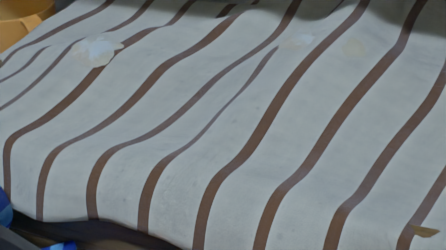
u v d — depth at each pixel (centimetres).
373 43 69.2
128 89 72.0
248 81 69.2
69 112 70.3
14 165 67.1
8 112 70.3
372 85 66.4
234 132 63.2
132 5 90.5
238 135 63.0
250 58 74.6
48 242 71.0
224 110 65.7
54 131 68.4
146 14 88.8
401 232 53.7
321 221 55.5
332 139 63.0
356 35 69.5
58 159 64.8
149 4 90.0
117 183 62.1
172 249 64.1
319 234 55.4
